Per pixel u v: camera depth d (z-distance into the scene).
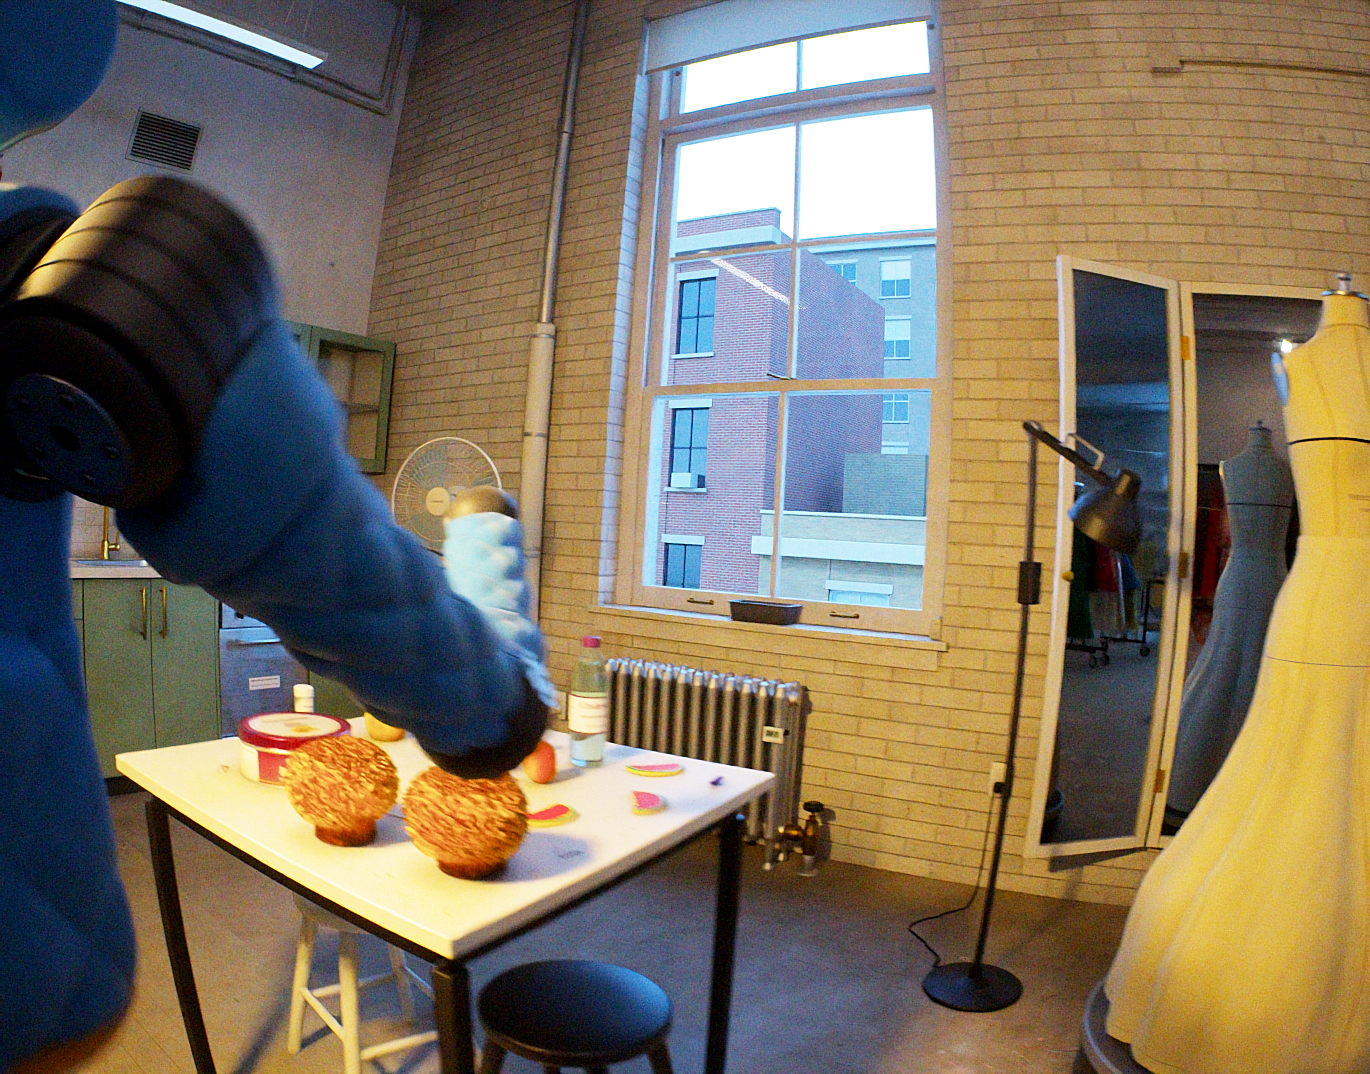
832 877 2.809
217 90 3.265
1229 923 1.211
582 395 3.566
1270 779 1.284
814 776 3.025
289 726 1.208
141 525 0.284
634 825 1.159
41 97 0.299
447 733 0.456
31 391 0.218
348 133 4.029
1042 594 2.624
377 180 4.262
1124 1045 1.371
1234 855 1.264
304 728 1.209
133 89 2.856
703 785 1.376
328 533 0.328
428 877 0.906
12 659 0.258
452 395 3.973
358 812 0.954
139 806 2.675
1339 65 1.949
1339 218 2.039
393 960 1.617
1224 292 2.234
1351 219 2.014
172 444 0.247
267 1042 1.466
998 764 2.647
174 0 2.063
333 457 0.317
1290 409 1.354
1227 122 2.220
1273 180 2.155
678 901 2.565
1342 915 1.066
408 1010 1.662
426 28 4.267
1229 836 1.337
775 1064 1.652
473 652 0.448
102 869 0.303
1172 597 2.337
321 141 3.887
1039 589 1.919
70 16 0.296
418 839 0.895
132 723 2.743
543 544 3.665
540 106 3.745
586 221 3.575
